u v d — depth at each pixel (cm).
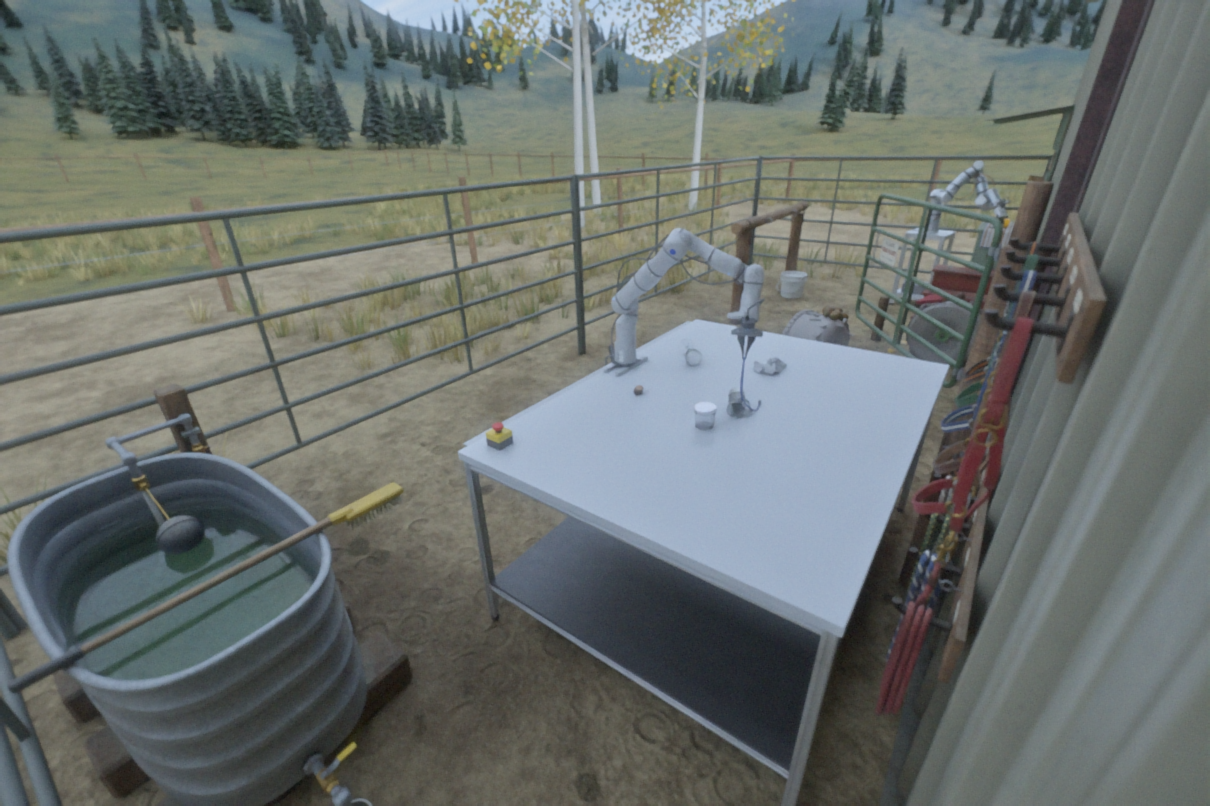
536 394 419.3
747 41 1148.8
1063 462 77.9
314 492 307.7
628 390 227.4
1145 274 65.5
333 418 390.7
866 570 130.8
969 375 171.9
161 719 126.5
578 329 479.9
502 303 657.1
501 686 195.4
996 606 91.9
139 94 4644.1
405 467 329.2
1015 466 135.2
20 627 223.3
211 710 129.5
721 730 157.5
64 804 163.5
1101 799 33.7
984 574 120.8
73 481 226.0
